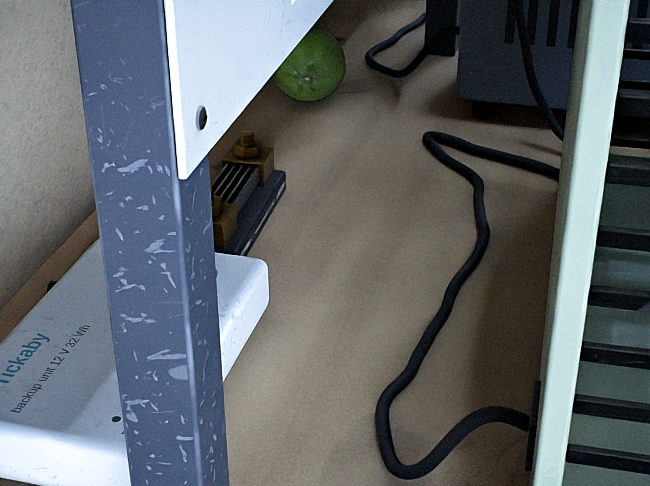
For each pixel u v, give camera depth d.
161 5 0.305
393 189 0.767
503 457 0.517
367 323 0.618
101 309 0.567
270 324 0.617
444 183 0.775
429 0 0.987
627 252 0.627
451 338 0.604
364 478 0.504
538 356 0.589
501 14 0.820
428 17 0.995
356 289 0.650
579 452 0.360
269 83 0.950
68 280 0.592
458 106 0.902
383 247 0.695
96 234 0.711
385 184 0.774
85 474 0.480
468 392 0.561
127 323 0.365
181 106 0.320
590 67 0.294
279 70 0.879
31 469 0.488
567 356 0.341
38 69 0.703
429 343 0.592
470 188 0.768
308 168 0.798
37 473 0.489
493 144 0.834
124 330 0.367
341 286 0.653
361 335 0.607
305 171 0.794
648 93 0.817
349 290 0.649
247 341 0.603
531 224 0.721
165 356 0.368
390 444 0.516
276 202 0.743
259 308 0.606
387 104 0.906
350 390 0.563
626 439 0.482
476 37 0.834
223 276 0.595
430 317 0.623
